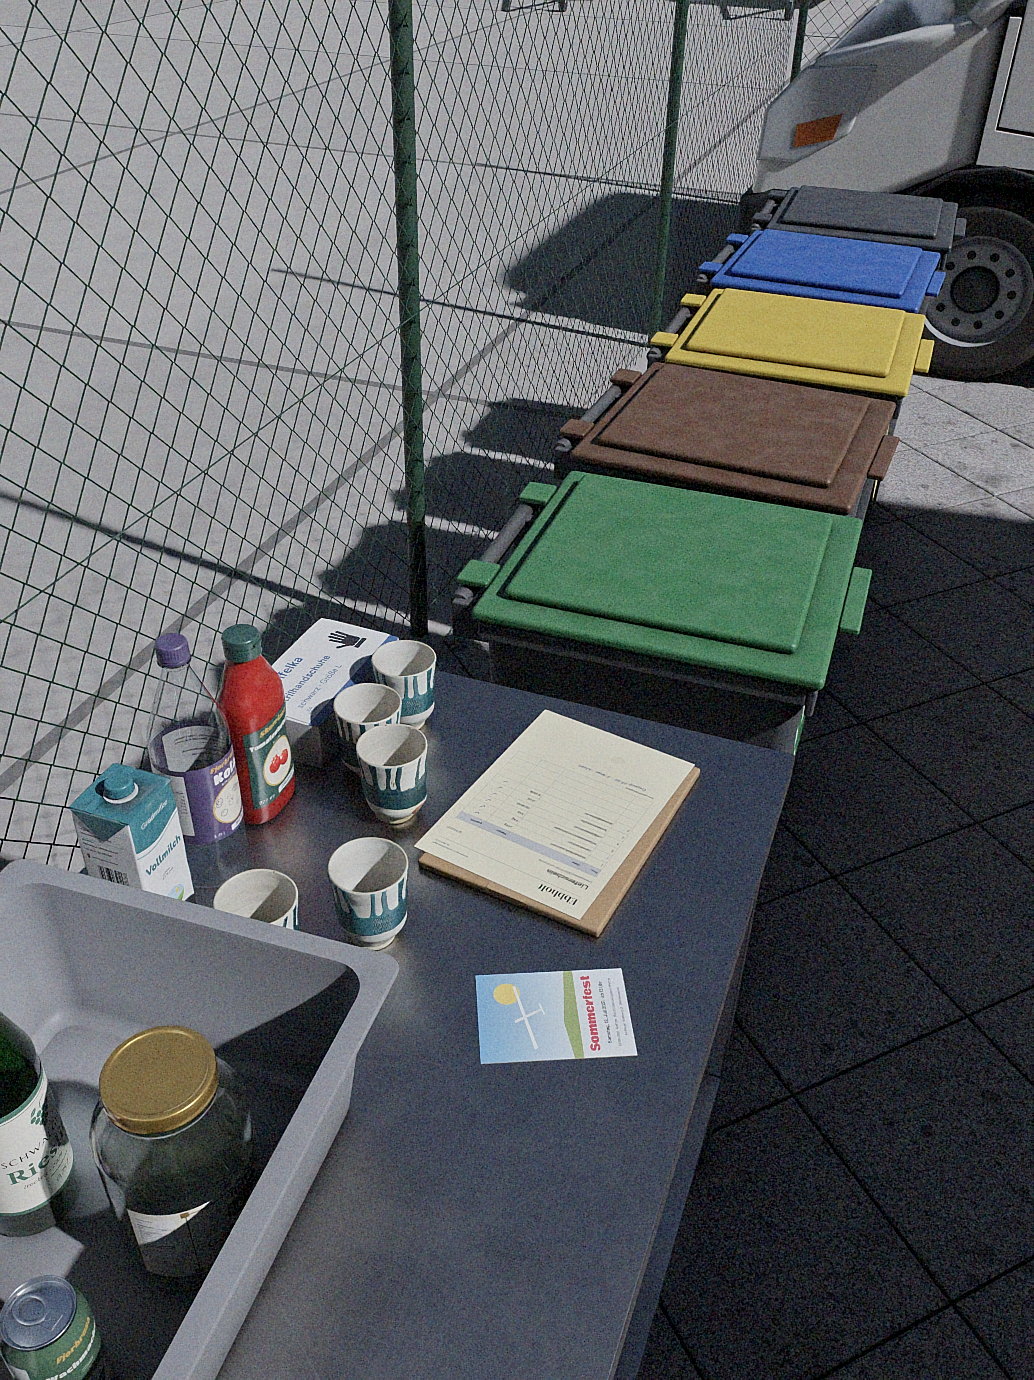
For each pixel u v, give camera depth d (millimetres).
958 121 4258
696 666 1624
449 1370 894
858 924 2402
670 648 1620
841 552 1839
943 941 2369
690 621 1641
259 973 1041
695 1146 1716
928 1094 2084
